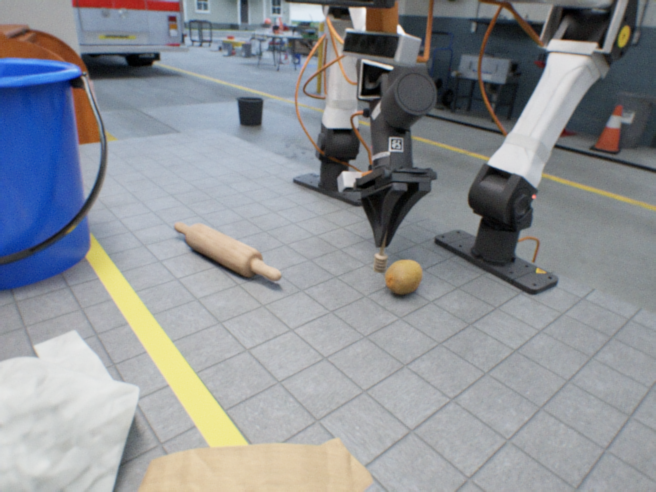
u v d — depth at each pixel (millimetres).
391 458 391
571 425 433
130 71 8752
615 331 575
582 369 506
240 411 430
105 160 608
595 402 461
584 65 607
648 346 550
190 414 423
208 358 494
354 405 444
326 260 708
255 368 483
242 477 331
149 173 1041
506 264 703
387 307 599
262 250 727
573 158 4346
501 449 405
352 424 422
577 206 3140
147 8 7794
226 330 539
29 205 565
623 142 4822
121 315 555
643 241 2657
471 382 480
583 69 610
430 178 604
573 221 2885
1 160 523
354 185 654
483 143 4709
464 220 2808
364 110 652
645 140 5012
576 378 493
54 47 2277
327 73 6825
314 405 441
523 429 426
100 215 818
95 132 1744
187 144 1285
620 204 3224
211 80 8085
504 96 6213
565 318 596
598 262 2381
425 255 739
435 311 596
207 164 1124
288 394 452
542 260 2370
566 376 495
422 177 600
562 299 638
